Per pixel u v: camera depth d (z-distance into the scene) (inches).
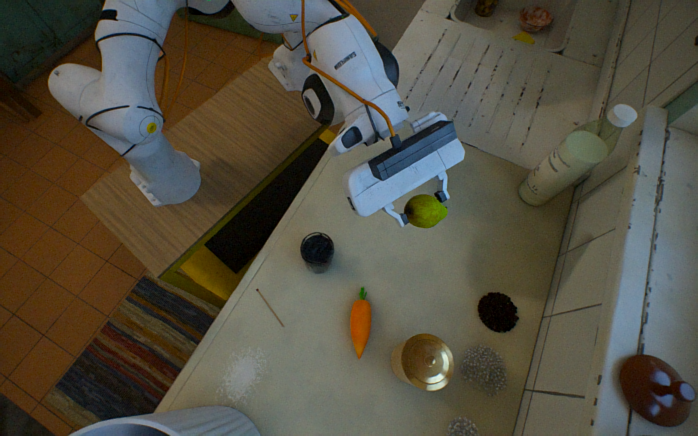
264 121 43.05
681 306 17.59
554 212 30.13
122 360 56.30
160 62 87.22
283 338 25.56
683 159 21.59
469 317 26.20
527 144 33.38
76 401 53.71
